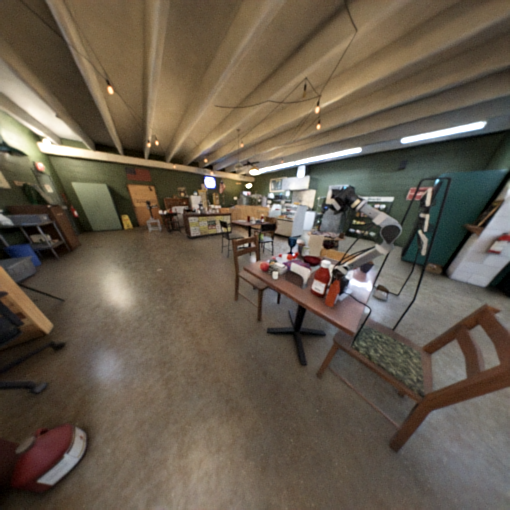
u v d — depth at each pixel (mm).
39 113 2916
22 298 1029
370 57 1658
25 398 760
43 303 1494
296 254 1216
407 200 3995
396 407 789
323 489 543
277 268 841
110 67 1908
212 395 834
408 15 1268
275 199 8142
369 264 909
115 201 5420
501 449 631
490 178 2048
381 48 1564
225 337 1224
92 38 1543
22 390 792
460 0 1133
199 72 2001
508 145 2340
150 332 1231
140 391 831
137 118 3171
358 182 4840
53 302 1517
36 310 1111
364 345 733
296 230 4792
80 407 743
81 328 1225
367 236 5041
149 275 2186
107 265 2463
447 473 573
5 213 2323
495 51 1393
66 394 791
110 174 5073
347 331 519
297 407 792
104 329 1230
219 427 707
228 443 656
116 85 2225
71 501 494
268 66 1885
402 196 4058
